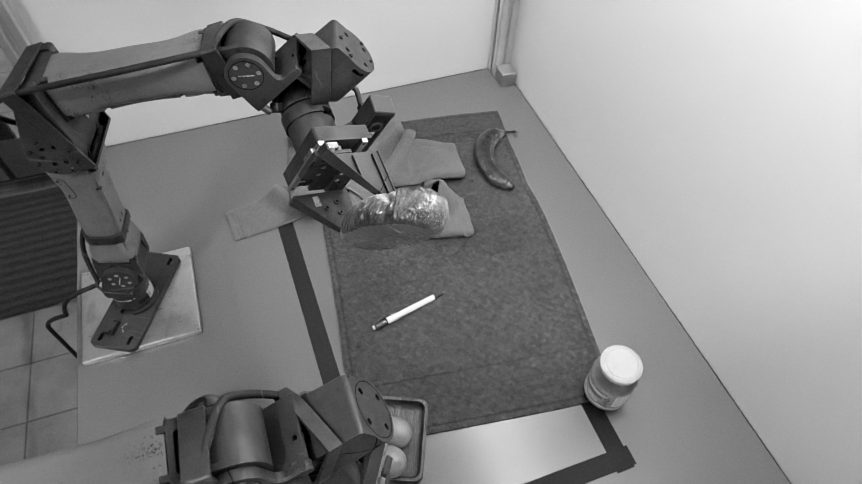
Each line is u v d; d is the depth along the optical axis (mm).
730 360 919
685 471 868
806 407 795
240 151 1242
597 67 1058
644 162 998
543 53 1234
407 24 1267
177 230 1112
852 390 718
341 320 1000
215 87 677
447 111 1337
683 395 940
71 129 673
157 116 1228
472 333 992
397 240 647
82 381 927
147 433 440
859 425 721
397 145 1180
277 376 941
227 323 996
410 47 1314
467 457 872
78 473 421
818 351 751
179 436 436
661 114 924
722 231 861
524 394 929
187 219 1128
